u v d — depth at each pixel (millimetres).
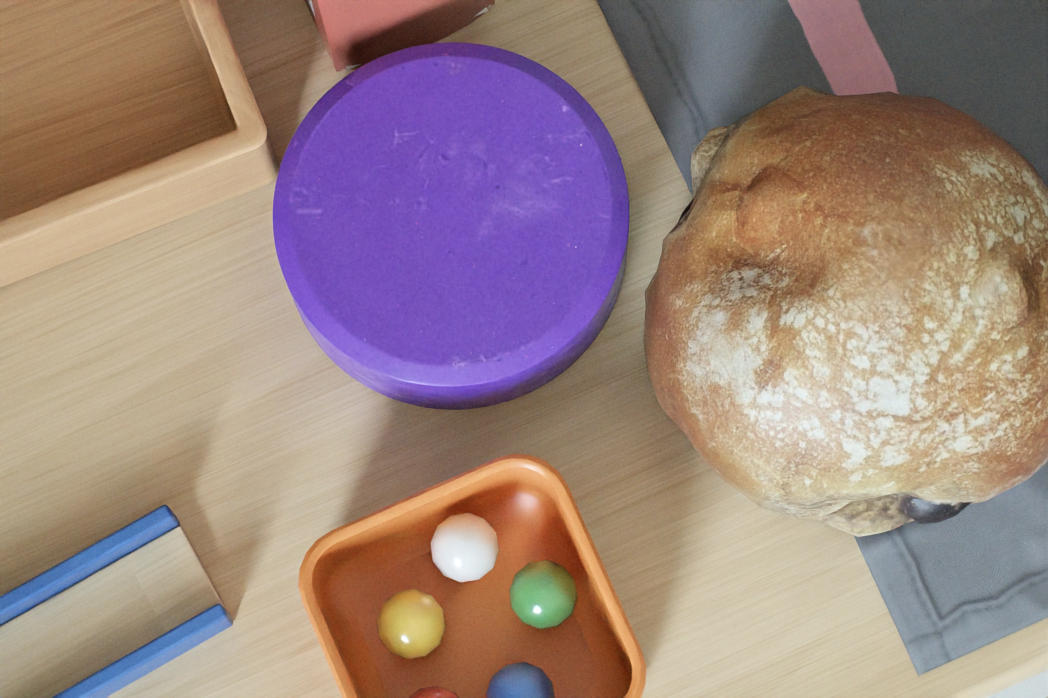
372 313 595
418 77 608
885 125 579
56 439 618
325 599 602
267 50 641
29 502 615
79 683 591
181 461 617
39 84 633
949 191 568
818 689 602
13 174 628
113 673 591
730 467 583
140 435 618
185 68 634
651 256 627
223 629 605
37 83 633
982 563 608
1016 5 641
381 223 600
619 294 625
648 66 638
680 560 610
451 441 617
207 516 613
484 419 618
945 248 561
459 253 598
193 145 629
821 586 608
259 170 619
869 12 641
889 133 577
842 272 560
